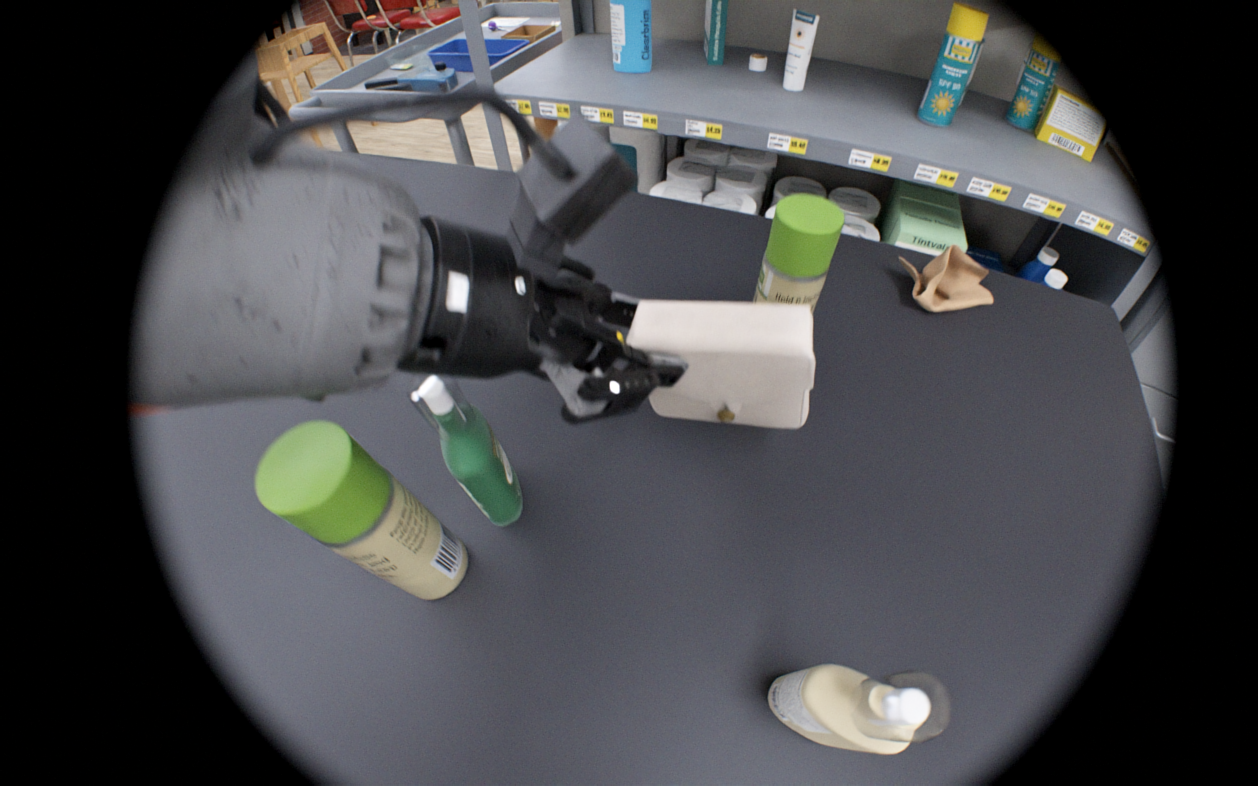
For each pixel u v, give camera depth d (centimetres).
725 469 43.3
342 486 22.2
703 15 90.2
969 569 37.0
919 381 49.5
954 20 56.7
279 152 13.5
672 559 38.2
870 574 37.2
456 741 29.9
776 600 36.1
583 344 24.5
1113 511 39.3
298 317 13.9
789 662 33.3
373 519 25.1
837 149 65.1
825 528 39.7
